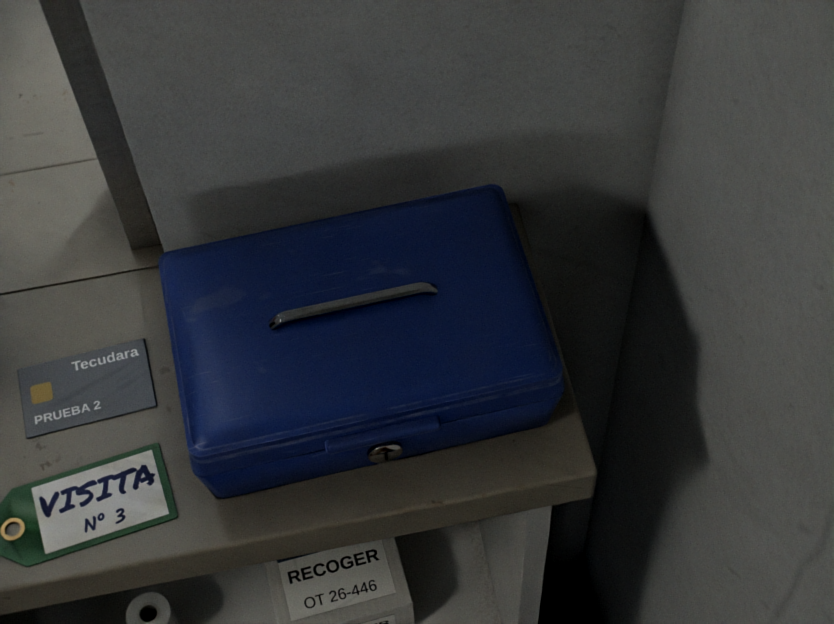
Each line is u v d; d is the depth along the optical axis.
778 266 0.748
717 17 0.772
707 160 0.839
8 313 0.924
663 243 0.977
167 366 0.898
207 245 0.858
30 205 0.973
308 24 0.780
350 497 0.844
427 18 0.795
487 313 0.821
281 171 0.886
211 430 0.785
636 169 0.963
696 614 1.084
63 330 0.916
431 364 0.803
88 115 0.829
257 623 1.258
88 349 0.907
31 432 0.873
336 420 0.791
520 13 0.807
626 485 1.262
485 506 0.855
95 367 0.897
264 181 0.892
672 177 0.923
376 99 0.846
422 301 0.827
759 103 0.731
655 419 1.100
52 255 0.949
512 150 0.916
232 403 0.794
